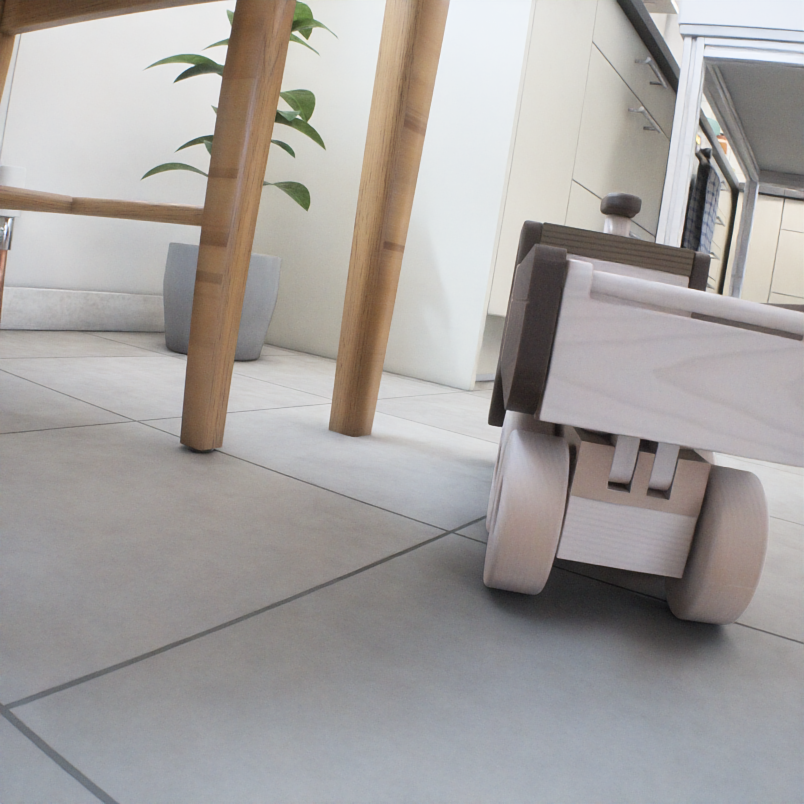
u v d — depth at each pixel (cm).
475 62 121.1
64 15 66.1
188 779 21.6
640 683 32.5
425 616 36.9
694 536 39.8
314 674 29.6
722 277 344.3
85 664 26.9
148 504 46.1
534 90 122.7
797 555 56.8
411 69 68.9
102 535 39.8
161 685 26.7
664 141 202.8
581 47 136.7
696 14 139.2
